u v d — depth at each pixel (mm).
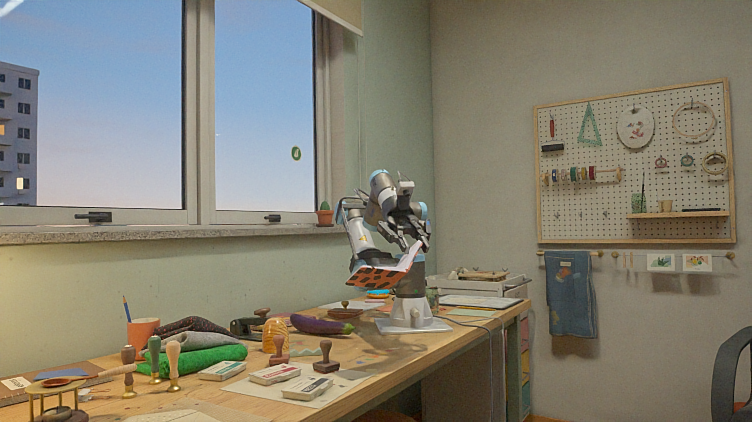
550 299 2240
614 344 2178
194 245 1357
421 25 2639
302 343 1211
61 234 1032
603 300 2208
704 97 1974
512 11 2466
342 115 2000
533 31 2405
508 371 1818
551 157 2326
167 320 1275
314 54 2001
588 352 2240
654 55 2101
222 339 1066
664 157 2056
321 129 2005
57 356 1041
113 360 1074
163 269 1272
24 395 806
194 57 1481
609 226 2177
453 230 2637
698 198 1983
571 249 2291
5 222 1040
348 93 2025
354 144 2049
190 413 746
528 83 2417
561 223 2296
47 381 706
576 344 2271
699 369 1989
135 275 1204
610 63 2203
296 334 1316
